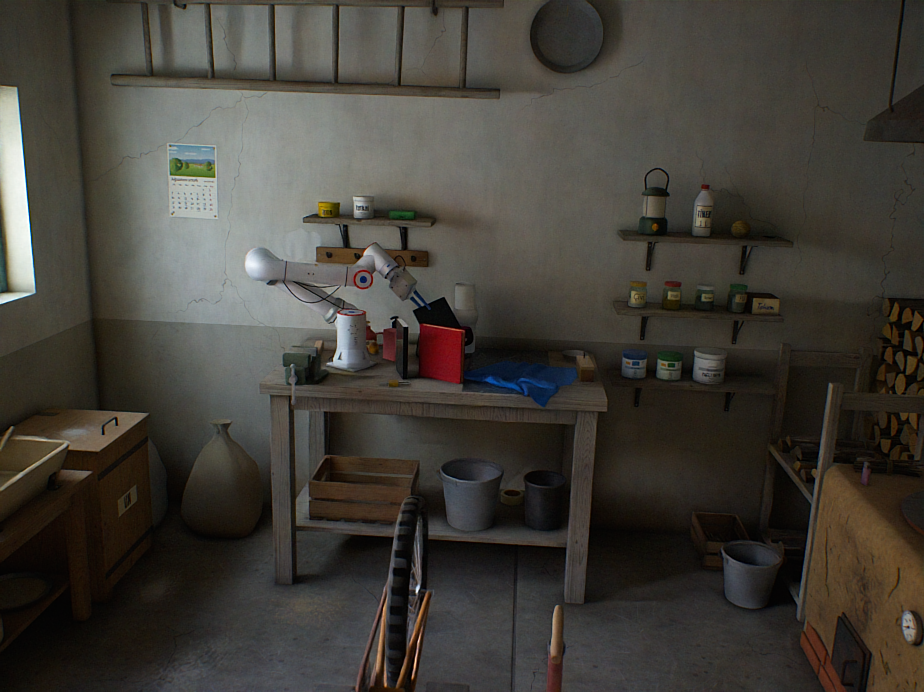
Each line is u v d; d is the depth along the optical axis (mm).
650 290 3740
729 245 3670
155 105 3702
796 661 3037
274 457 3308
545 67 3550
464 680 2871
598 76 3544
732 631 3210
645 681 2897
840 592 2782
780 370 3682
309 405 3262
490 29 3530
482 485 3387
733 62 3494
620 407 3876
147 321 3940
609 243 3704
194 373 3984
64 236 3670
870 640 2525
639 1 3464
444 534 3427
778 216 3626
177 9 3600
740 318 3526
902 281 3654
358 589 3419
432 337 3298
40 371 3534
